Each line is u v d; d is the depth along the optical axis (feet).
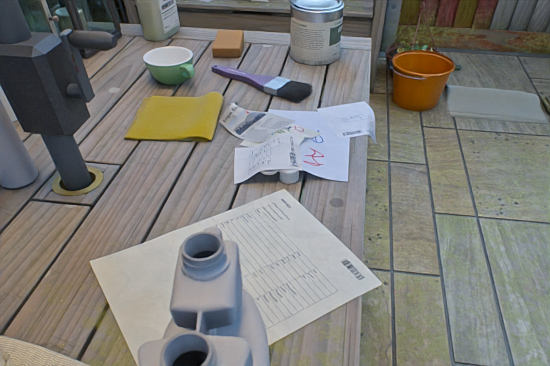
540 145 6.593
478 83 8.058
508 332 4.230
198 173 2.363
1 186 2.266
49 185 2.277
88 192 2.286
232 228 2.050
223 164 2.425
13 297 1.759
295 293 1.780
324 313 1.711
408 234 5.190
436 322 4.305
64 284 1.808
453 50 9.097
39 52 1.719
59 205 2.164
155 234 2.025
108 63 3.352
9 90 1.830
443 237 5.158
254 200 2.206
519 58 8.888
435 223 5.351
